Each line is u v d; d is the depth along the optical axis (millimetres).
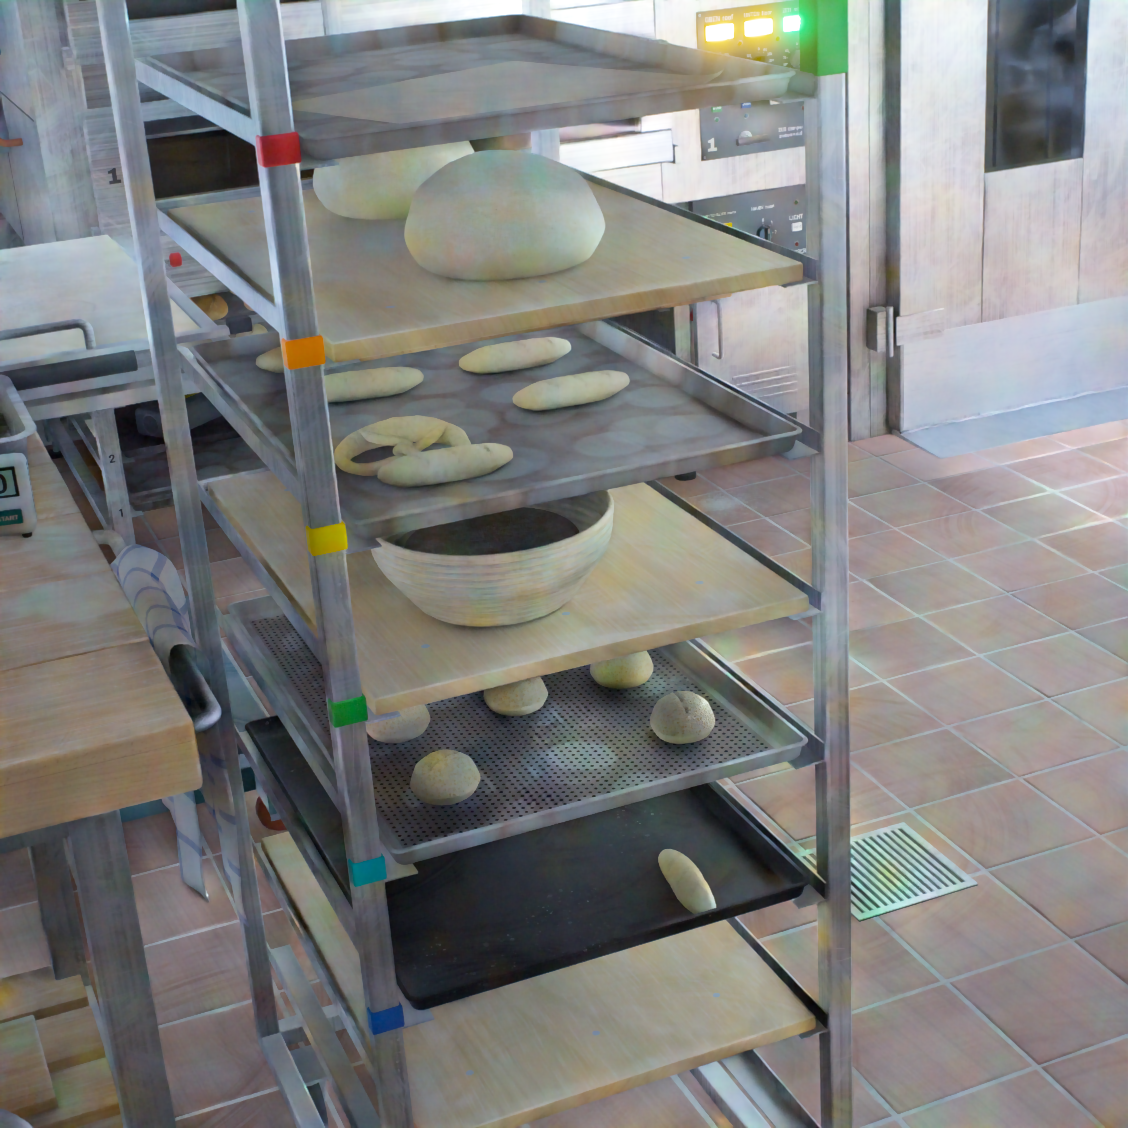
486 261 1510
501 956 1702
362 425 1731
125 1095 1538
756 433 1636
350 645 1469
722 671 1836
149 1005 1519
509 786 1690
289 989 2157
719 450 1552
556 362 1879
